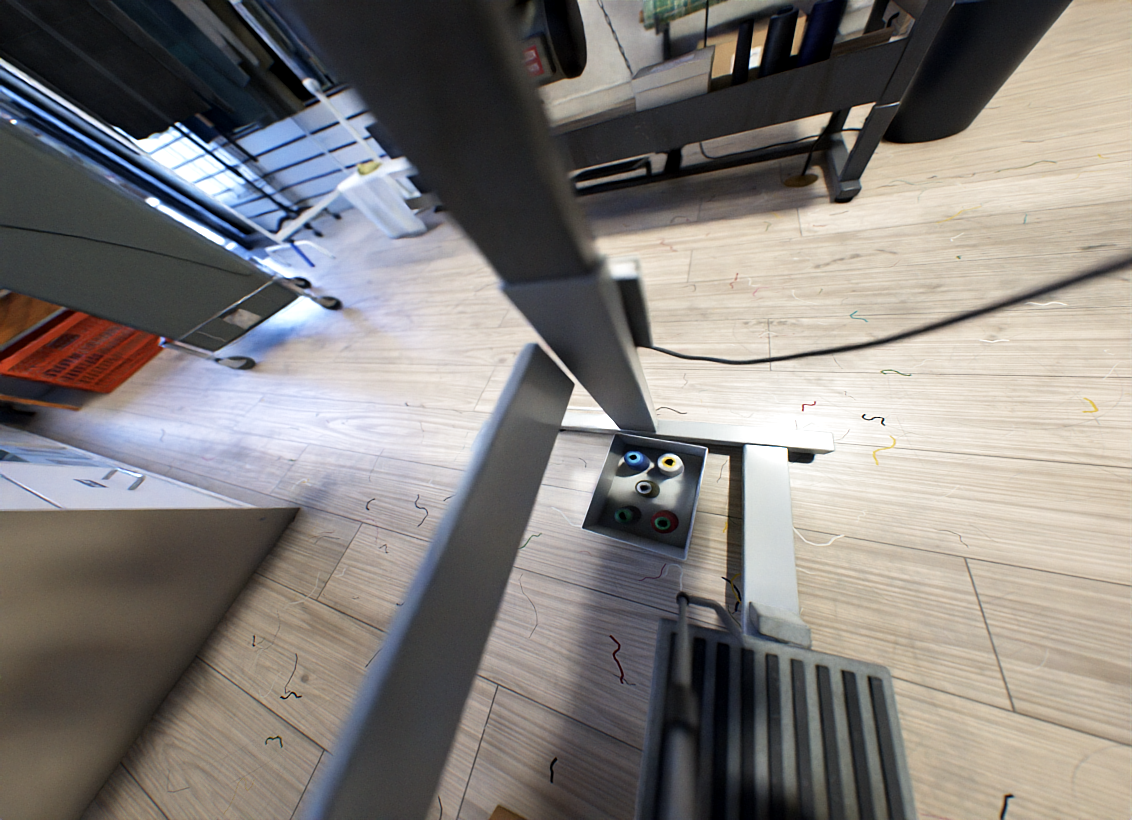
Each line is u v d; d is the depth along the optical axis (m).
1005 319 0.517
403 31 0.081
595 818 0.338
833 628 0.370
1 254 0.723
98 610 0.474
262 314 1.112
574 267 0.158
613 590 0.453
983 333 0.514
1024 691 0.309
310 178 1.970
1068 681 0.305
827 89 0.615
